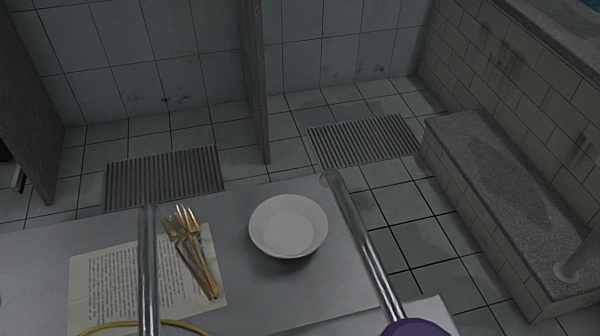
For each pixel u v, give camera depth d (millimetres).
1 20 1564
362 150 1977
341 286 512
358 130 2075
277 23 1980
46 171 1742
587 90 1345
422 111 2183
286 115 2154
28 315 483
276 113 2164
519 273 1412
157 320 209
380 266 228
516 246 1388
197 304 495
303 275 522
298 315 486
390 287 219
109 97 2023
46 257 536
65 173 1870
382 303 216
